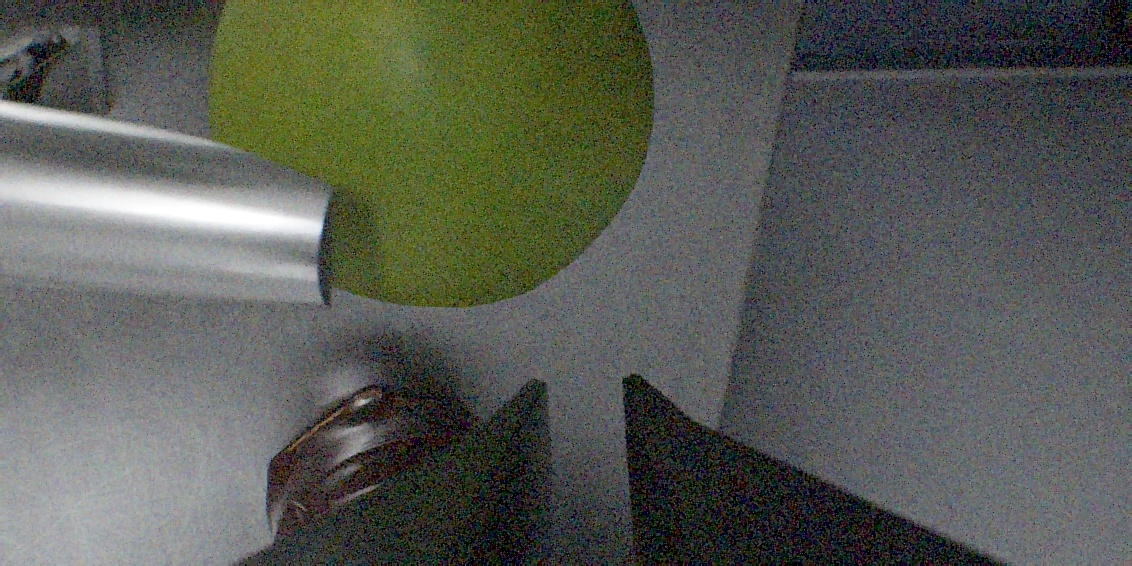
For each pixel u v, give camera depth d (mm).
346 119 101
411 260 114
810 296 522
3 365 162
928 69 1154
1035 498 363
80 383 169
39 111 88
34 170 83
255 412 187
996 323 507
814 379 436
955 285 551
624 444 232
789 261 566
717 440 85
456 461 83
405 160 102
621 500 243
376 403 193
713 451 81
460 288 122
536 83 103
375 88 98
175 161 86
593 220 120
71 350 165
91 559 191
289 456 192
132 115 148
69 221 84
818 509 65
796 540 60
